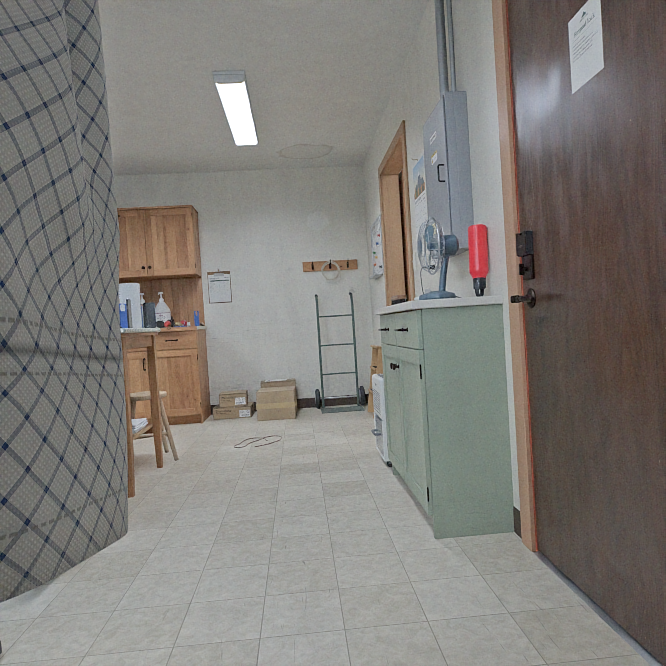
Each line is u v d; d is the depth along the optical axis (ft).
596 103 4.392
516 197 6.047
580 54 4.577
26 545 0.424
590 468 4.847
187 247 16.805
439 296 6.745
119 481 0.568
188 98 12.192
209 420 16.795
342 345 18.221
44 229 0.482
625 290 4.167
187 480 10.044
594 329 4.637
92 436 0.525
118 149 15.190
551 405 5.527
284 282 18.049
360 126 14.589
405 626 4.794
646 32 3.742
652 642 4.112
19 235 0.442
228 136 14.717
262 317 18.016
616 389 4.370
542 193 5.427
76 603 5.594
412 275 11.448
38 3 0.503
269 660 4.425
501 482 6.696
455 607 5.057
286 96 12.410
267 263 17.999
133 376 16.112
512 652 4.331
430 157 8.272
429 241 6.972
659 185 3.710
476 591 5.327
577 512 5.133
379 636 4.666
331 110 13.381
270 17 9.228
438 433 6.630
